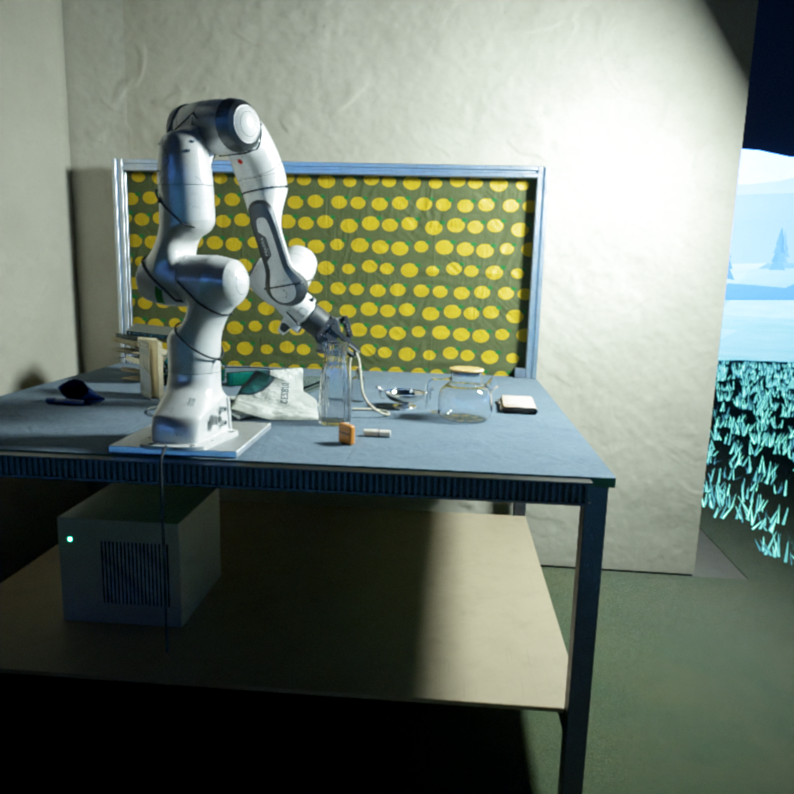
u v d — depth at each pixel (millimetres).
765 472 4222
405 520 2561
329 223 2554
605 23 2396
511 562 2215
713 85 2400
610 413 2635
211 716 1792
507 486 1312
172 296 1424
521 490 1311
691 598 2530
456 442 1567
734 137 2423
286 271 1610
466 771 1620
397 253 2555
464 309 2573
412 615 1856
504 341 2583
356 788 1558
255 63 2525
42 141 2470
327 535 2396
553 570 2737
